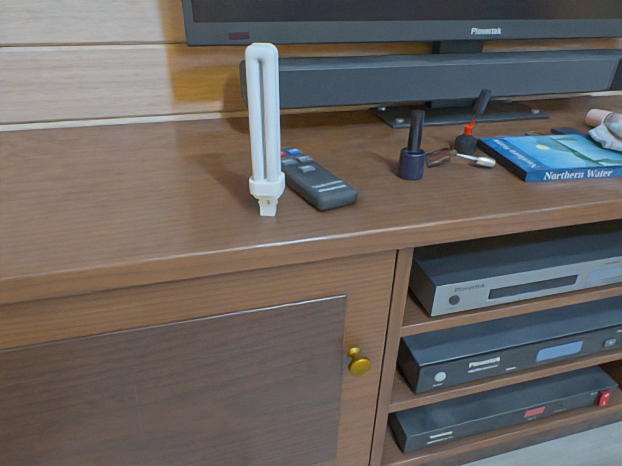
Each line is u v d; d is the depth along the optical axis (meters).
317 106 0.691
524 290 0.611
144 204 0.503
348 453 0.680
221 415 0.557
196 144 0.677
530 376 0.719
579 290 0.652
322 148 0.671
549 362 0.720
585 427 0.940
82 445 0.520
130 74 0.745
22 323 0.423
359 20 0.674
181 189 0.539
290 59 0.690
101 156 0.627
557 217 0.523
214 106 0.807
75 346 0.448
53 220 0.468
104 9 0.690
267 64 0.397
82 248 0.423
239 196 0.525
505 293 0.603
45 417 0.484
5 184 0.543
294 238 0.445
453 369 0.660
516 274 0.591
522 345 0.681
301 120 0.793
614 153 0.635
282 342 0.522
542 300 0.631
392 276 0.520
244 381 0.538
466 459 0.872
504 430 0.791
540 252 0.636
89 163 0.605
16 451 0.497
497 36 0.746
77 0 0.676
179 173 0.581
